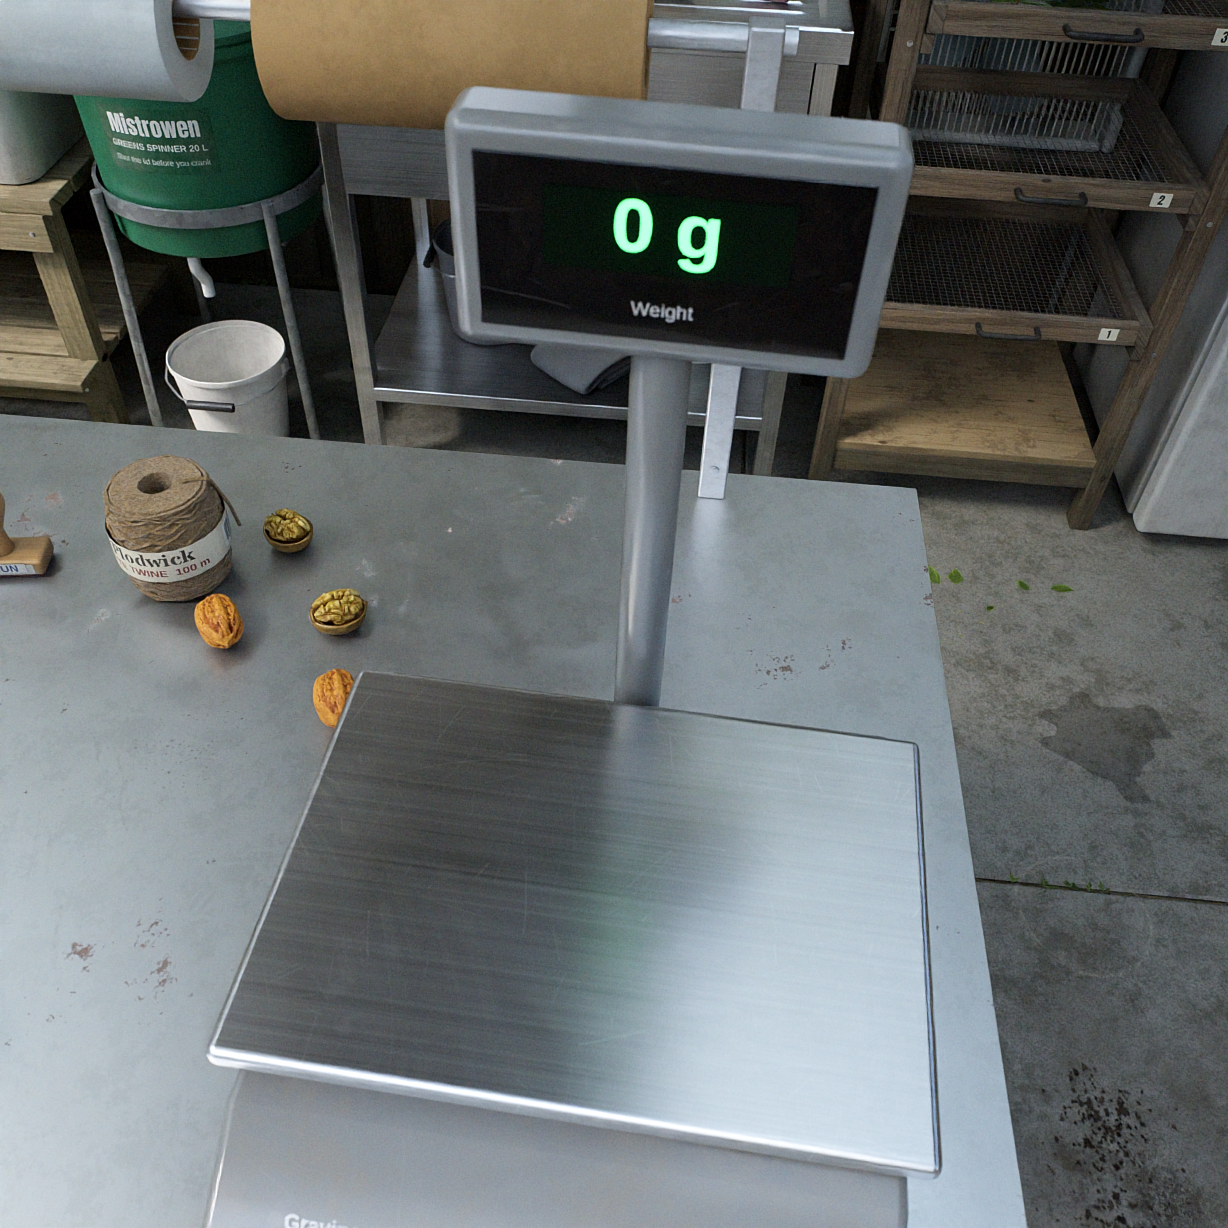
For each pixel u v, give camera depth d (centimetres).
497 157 43.9
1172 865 173.2
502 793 59.6
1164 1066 151.3
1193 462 207.9
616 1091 49.0
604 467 95.8
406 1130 49.6
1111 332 195.4
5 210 202.2
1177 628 208.7
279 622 82.2
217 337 234.3
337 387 254.3
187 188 194.6
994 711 193.6
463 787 59.8
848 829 58.6
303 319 273.4
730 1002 51.9
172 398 249.6
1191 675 200.7
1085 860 173.4
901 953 53.9
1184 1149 143.9
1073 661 202.2
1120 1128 145.4
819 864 57.1
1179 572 219.3
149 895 66.6
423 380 222.2
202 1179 55.9
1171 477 210.7
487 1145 49.2
